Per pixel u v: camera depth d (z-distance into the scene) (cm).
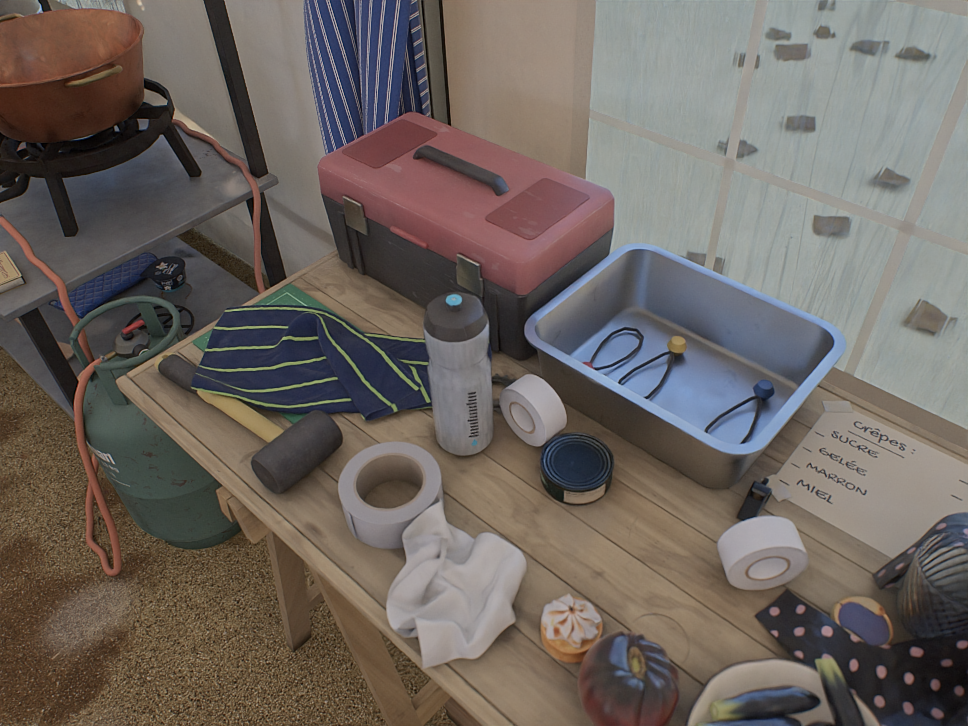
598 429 98.9
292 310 117.3
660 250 108.7
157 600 168.7
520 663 77.6
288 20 167.6
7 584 172.9
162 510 161.9
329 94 134.8
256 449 98.7
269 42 177.5
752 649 77.7
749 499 88.4
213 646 160.7
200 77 210.1
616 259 107.7
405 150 114.9
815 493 90.7
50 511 186.7
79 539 180.7
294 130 190.3
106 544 179.4
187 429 101.7
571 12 116.6
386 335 112.7
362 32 124.6
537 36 123.5
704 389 103.1
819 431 97.3
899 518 87.8
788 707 70.2
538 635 79.6
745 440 95.6
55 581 173.0
